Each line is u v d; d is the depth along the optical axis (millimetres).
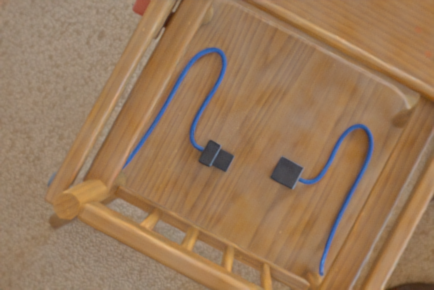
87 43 1788
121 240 873
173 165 1210
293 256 1206
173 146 1211
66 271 1768
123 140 1037
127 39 1789
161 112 1207
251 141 1212
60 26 1789
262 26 1219
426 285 1756
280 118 1214
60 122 1780
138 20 1791
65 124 1780
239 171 1210
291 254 1206
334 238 1208
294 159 1212
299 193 1210
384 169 1042
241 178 1210
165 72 1041
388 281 1774
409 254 1777
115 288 1767
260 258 1124
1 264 1766
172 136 1211
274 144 1213
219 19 1219
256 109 1214
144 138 1203
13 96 1781
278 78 1217
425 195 1006
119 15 1791
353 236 1036
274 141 1213
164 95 1214
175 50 1043
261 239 1207
